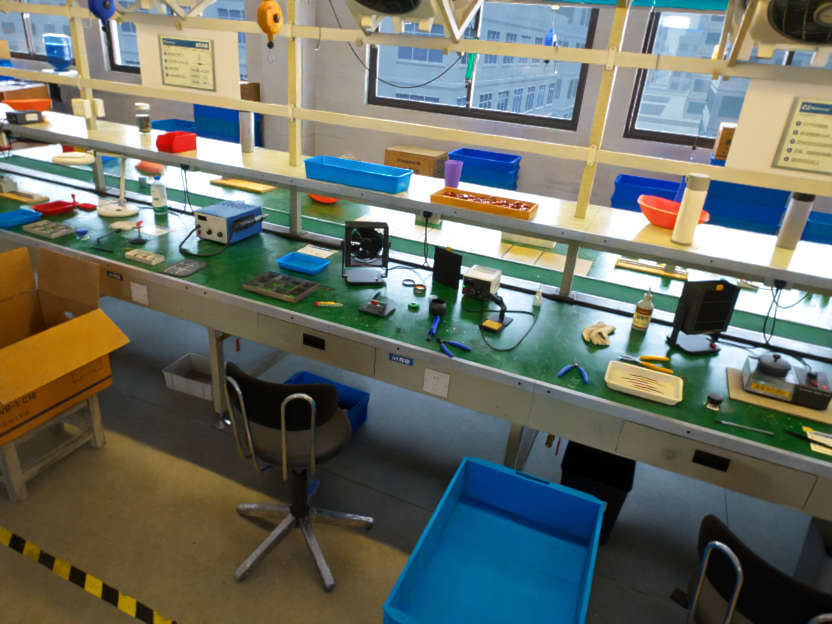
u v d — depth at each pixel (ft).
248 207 9.033
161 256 7.954
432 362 6.211
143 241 8.504
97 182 10.721
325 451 5.901
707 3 7.898
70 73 22.922
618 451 5.751
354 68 19.563
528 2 8.763
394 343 6.327
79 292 7.442
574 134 17.458
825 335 7.371
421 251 9.111
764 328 6.813
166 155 8.985
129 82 23.745
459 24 7.482
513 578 5.082
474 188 8.416
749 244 6.861
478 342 6.490
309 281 7.515
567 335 6.817
